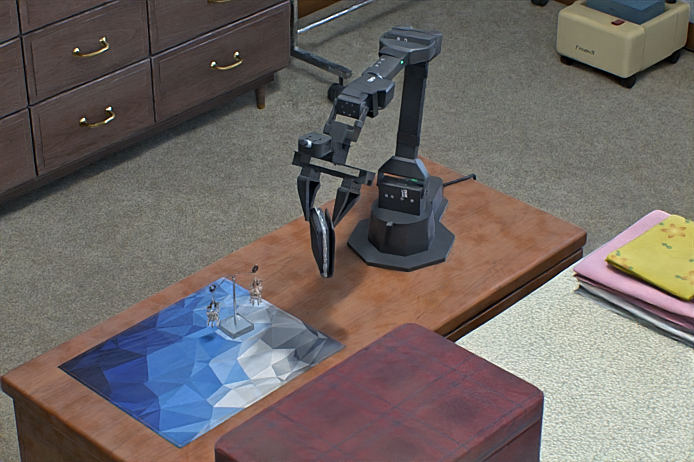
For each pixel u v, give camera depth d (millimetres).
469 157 4747
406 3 5677
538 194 4567
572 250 3352
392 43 3083
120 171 4686
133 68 4452
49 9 4161
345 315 3112
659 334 2984
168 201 4545
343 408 2559
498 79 5177
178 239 4373
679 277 2993
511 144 4810
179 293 3177
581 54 5140
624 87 5125
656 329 2989
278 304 3144
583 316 3032
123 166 4715
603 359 2920
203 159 4745
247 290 3185
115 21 4339
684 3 5178
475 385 2607
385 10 5625
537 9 5628
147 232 4405
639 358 2922
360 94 2888
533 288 3293
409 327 2744
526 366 2899
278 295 3170
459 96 5075
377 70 2978
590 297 3072
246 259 3280
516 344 2959
